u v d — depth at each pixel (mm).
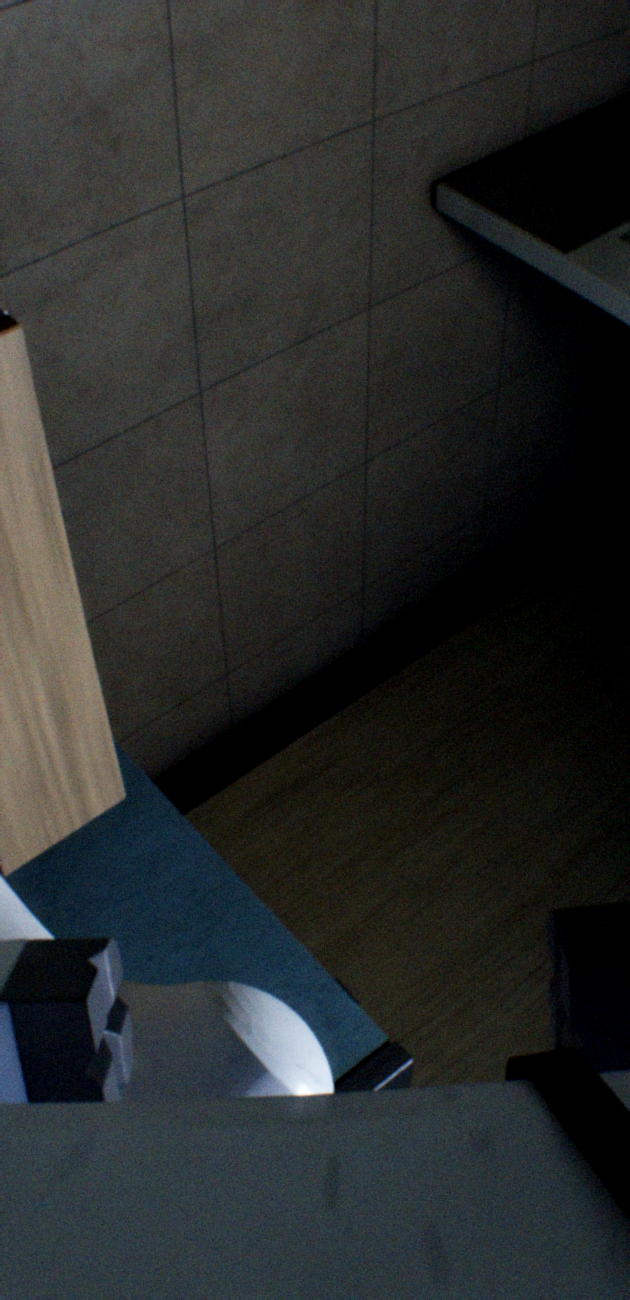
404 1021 2143
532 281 2285
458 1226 78
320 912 2277
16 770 920
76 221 1556
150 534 2020
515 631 2694
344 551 2417
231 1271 75
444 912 2276
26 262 1545
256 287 1840
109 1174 85
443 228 2032
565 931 136
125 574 2038
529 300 2315
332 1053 1464
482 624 2706
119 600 2067
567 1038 133
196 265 1736
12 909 680
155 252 1674
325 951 2228
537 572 2800
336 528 2353
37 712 897
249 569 2252
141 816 1672
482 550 2770
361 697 2584
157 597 2128
